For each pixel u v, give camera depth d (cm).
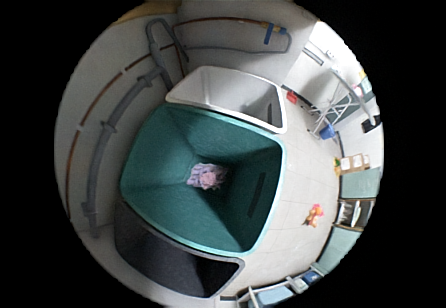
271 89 31.3
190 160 63.6
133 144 17.2
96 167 9.8
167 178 39.0
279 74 24.7
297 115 90.7
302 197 56.4
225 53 24.7
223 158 52.0
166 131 29.3
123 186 14.1
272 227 48.8
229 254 10.1
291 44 9.8
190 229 15.1
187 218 19.3
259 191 21.5
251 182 29.2
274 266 28.0
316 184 59.8
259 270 28.5
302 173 64.6
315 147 75.6
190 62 34.1
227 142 30.1
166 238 10.7
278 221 50.4
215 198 49.6
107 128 12.4
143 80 18.2
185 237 11.8
